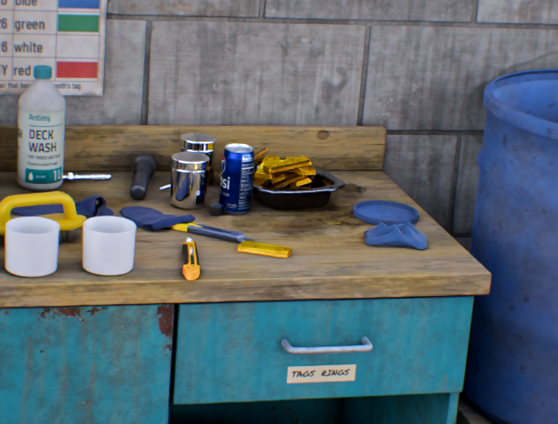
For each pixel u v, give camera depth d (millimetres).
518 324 2907
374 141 3169
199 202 2859
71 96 3035
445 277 2635
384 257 2691
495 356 2972
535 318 2884
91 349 2525
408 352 2678
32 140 2855
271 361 2616
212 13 3054
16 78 2992
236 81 3111
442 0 3168
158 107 3087
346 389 2670
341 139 3149
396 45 3173
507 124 2869
